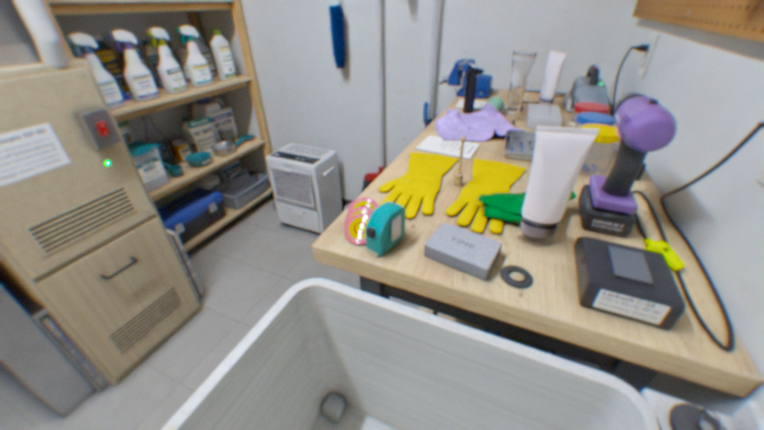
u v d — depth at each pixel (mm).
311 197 1823
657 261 422
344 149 1974
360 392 603
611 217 524
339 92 1793
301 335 525
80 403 1162
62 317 1017
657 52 863
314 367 580
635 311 386
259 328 438
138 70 1408
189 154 1848
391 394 564
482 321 538
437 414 535
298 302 502
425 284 465
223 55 1768
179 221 1717
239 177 2141
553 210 476
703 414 331
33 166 879
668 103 726
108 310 1132
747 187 426
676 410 335
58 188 938
